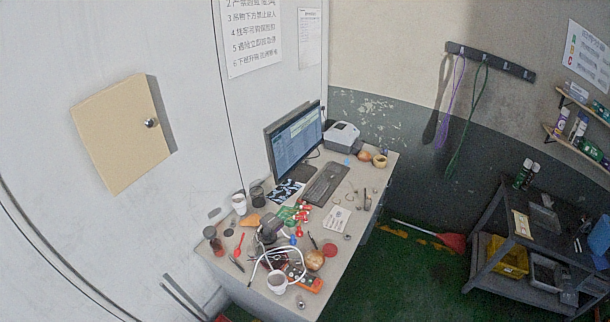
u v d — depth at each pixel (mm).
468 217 1891
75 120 411
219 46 834
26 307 316
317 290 935
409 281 1735
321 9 1345
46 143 376
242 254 1103
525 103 1099
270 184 1489
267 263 1042
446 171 1655
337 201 1371
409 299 1617
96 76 458
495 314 1393
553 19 614
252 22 914
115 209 671
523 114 1150
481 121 1378
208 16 713
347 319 1535
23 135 294
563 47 679
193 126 893
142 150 653
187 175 953
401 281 1741
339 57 1652
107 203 635
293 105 1519
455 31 1109
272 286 871
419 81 1468
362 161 1670
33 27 186
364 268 1852
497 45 1000
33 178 356
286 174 1351
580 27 482
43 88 310
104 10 368
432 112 1556
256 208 1334
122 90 513
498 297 1501
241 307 1576
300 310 897
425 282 1714
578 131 800
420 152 1805
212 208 1167
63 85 369
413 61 1399
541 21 689
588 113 769
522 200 1241
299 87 1502
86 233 572
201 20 697
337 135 1654
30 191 352
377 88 1668
